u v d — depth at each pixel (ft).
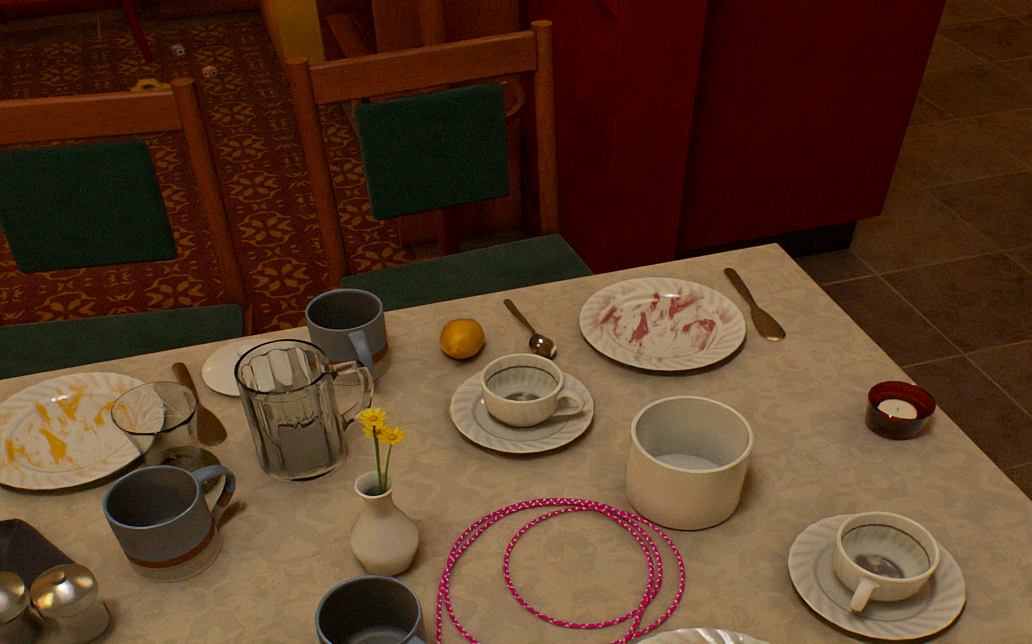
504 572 3.229
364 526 3.094
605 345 4.030
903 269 8.366
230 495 3.334
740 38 6.838
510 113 6.539
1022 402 7.123
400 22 7.274
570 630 3.073
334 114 10.636
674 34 5.971
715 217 7.925
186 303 8.145
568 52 6.917
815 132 7.599
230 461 3.637
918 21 7.144
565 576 3.228
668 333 4.125
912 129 10.209
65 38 12.263
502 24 7.502
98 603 3.039
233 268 5.667
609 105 6.449
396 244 8.752
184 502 3.335
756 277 4.451
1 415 3.765
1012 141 9.992
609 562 3.268
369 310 3.965
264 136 10.286
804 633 3.054
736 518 3.401
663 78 6.165
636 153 6.507
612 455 3.634
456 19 7.375
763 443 3.669
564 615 3.115
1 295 8.263
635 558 3.279
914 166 9.646
